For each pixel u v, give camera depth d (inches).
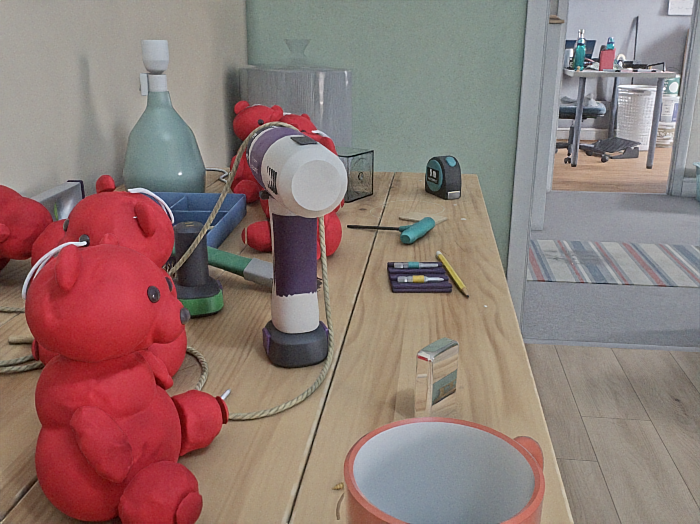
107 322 14.04
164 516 14.36
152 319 14.86
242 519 15.65
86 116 46.66
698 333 98.00
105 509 14.99
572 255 131.51
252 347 24.18
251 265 29.22
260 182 21.76
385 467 12.70
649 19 257.02
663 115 254.42
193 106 67.28
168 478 14.71
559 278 119.13
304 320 22.48
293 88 72.79
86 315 13.89
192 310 26.31
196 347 24.17
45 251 27.23
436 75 84.05
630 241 141.26
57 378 14.99
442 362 19.07
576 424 75.06
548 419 76.00
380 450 12.51
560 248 135.75
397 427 12.61
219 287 27.32
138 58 54.43
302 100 73.27
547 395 81.04
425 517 13.35
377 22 82.96
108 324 14.06
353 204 44.36
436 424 12.77
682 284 116.54
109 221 19.36
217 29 73.67
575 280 118.20
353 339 24.85
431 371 18.75
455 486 13.06
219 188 48.72
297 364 22.56
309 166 18.95
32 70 40.20
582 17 259.41
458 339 24.89
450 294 29.17
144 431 15.36
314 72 72.59
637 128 269.30
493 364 23.02
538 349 92.82
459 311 27.39
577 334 97.50
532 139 84.70
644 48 260.25
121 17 51.23
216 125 74.64
